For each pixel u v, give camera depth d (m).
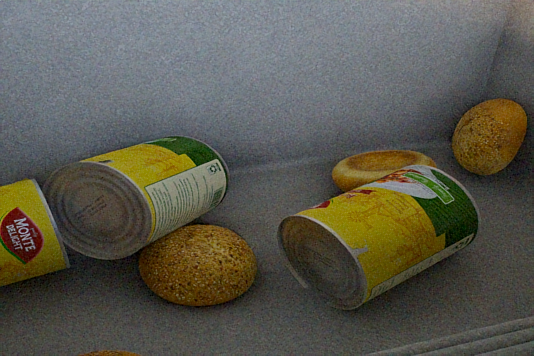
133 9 0.395
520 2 0.466
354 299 0.356
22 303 0.376
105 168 0.349
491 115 0.475
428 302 0.382
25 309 0.372
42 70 0.405
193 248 0.376
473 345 0.238
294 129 0.501
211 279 0.363
